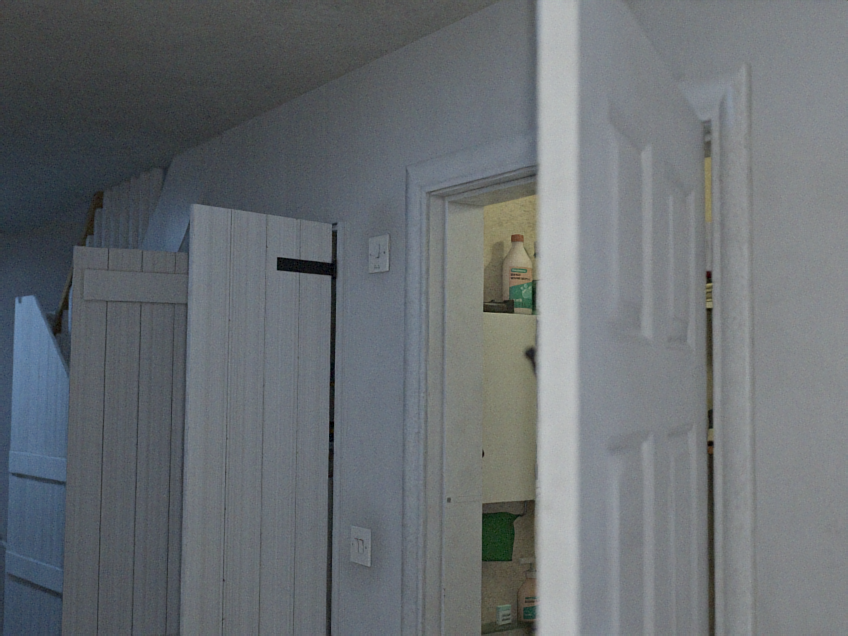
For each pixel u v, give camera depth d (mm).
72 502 3023
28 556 4445
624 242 1074
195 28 2258
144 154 3534
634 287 1115
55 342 4379
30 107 2933
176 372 3168
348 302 2521
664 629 1236
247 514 2371
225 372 2345
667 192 1331
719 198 1583
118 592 3062
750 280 1532
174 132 3214
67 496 3018
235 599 2339
